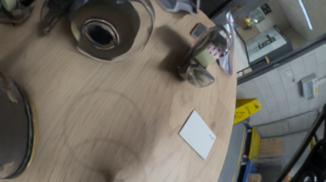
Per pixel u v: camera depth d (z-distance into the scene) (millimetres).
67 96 90
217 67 222
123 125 108
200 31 224
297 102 982
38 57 81
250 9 267
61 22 102
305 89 739
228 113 196
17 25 67
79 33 80
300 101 933
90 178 78
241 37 4200
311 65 577
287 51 2145
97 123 98
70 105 90
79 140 85
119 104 112
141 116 119
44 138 69
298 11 1107
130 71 128
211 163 144
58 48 95
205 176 133
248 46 3867
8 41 60
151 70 141
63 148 76
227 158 1484
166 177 110
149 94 131
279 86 1081
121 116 110
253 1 223
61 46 97
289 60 783
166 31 180
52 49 91
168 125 130
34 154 57
